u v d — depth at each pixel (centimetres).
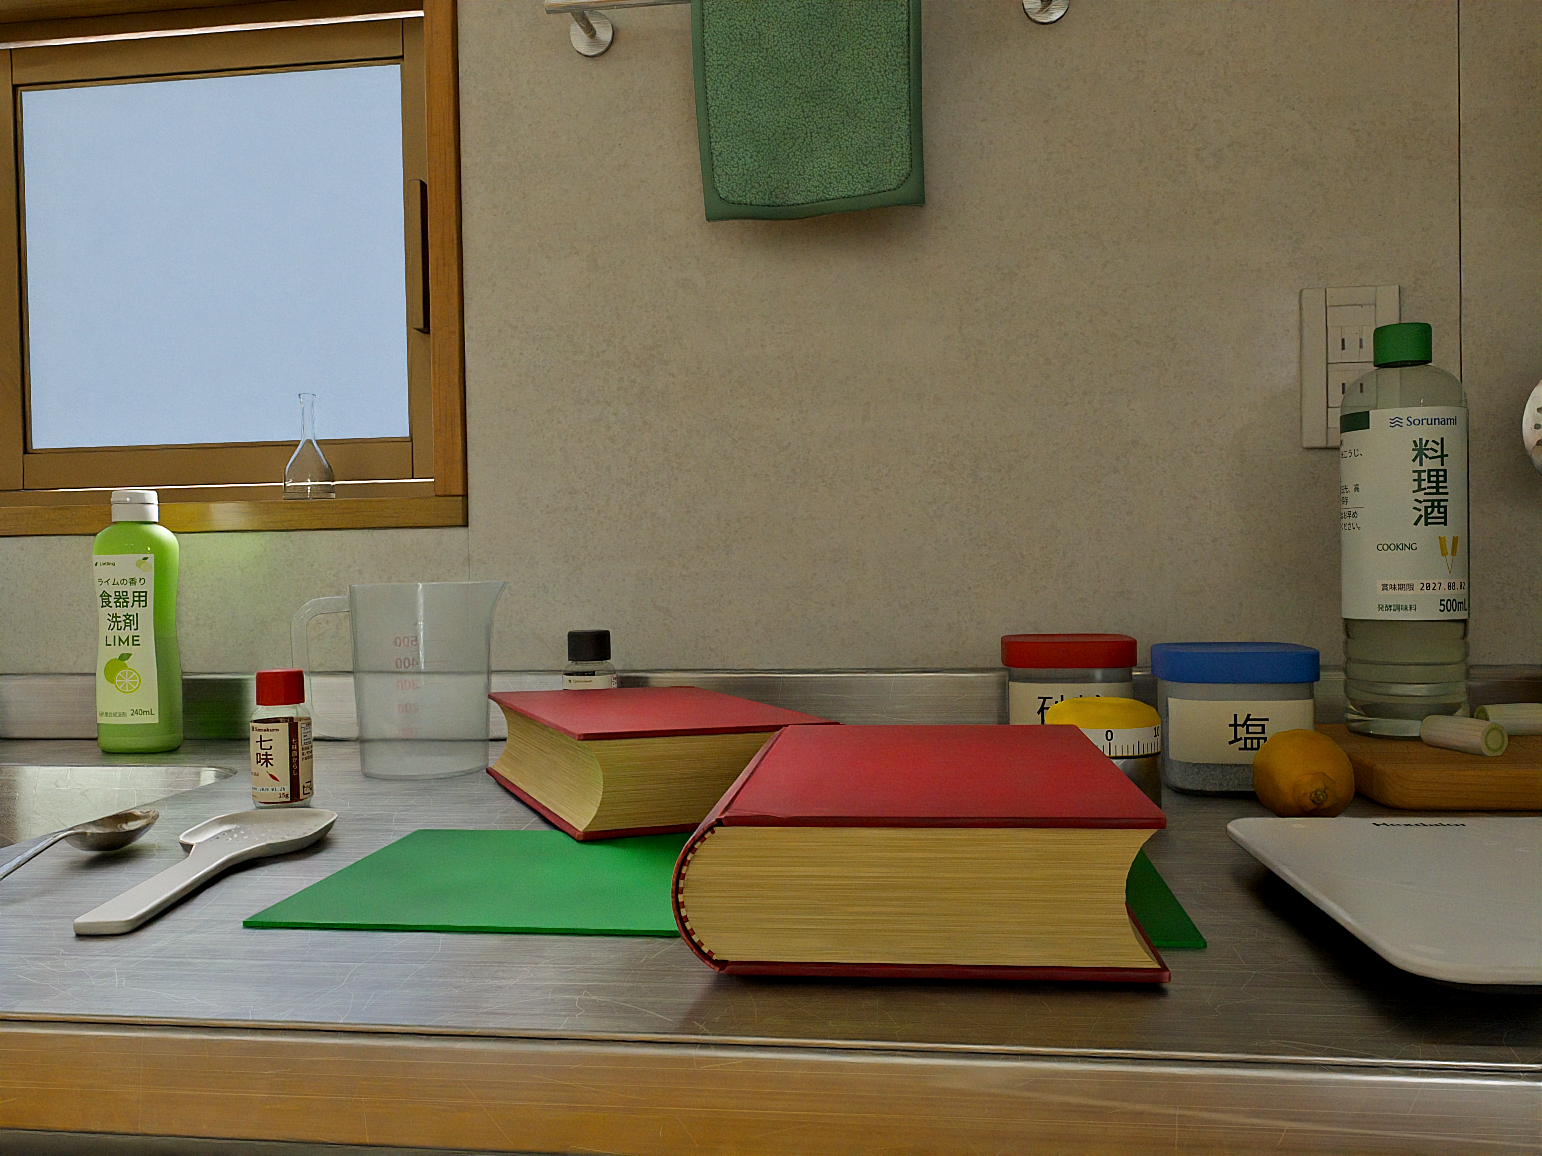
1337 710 94.2
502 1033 38.2
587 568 103.9
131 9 114.8
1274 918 49.3
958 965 42.4
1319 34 95.6
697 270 102.2
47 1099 40.1
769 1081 37.0
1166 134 97.2
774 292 101.4
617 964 45.1
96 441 118.3
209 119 116.2
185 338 116.9
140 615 98.9
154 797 93.4
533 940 48.1
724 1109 37.2
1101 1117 35.7
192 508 107.4
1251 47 96.2
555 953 46.5
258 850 61.5
